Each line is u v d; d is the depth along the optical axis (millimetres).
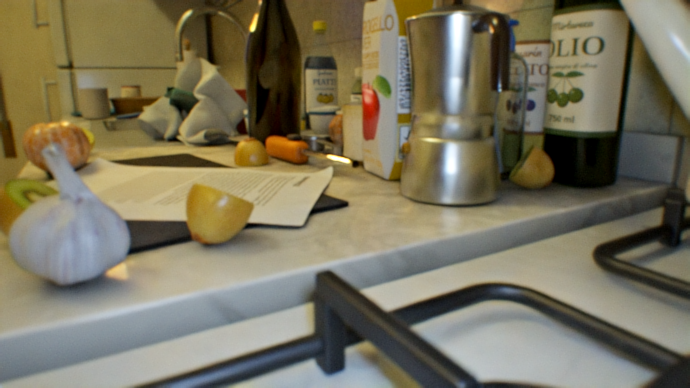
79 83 1764
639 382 171
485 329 211
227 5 1728
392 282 263
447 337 205
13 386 170
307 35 1165
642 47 474
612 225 365
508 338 203
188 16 1233
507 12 620
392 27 444
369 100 492
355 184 467
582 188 443
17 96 2265
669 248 312
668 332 205
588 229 355
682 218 309
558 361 185
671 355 161
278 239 302
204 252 279
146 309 213
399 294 248
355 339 182
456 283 261
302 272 253
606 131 427
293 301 254
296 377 177
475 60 357
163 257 271
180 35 1232
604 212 401
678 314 221
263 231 318
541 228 357
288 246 288
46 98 1746
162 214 343
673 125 457
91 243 219
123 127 1392
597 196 411
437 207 378
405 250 289
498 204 386
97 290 226
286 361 167
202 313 228
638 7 244
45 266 211
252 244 292
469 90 364
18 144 2307
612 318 219
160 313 217
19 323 194
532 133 504
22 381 173
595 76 413
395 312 195
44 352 194
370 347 197
